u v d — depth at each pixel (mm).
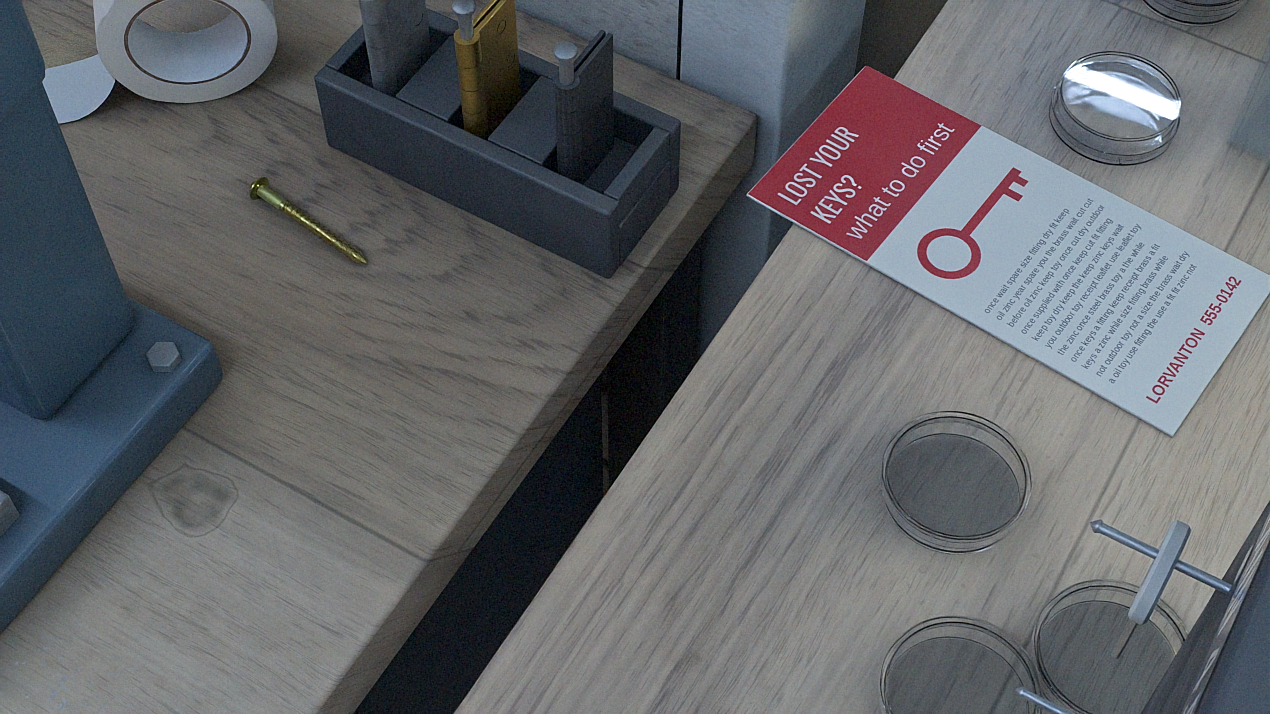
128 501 762
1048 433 714
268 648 723
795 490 698
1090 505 695
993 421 717
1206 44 838
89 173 867
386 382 798
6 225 664
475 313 820
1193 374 728
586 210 797
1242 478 702
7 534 719
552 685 650
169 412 765
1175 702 419
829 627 664
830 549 683
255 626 729
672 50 900
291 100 896
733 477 701
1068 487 699
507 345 810
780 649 659
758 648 659
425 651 991
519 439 784
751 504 694
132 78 871
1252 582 367
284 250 841
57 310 716
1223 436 713
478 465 773
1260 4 854
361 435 782
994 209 778
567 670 654
